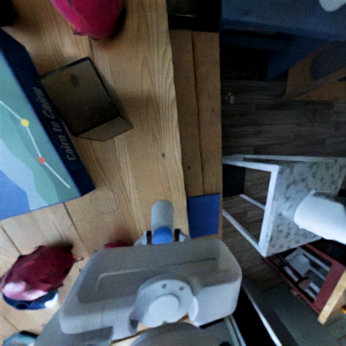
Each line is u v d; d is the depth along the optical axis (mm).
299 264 1533
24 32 152
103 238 269
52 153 161
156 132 228
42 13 151
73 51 169
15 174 158
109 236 270
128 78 194
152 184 257
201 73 468
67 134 190
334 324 1521
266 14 436
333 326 1505
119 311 81
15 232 224
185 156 555
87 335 74
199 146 568
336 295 810
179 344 52
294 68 853
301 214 385
